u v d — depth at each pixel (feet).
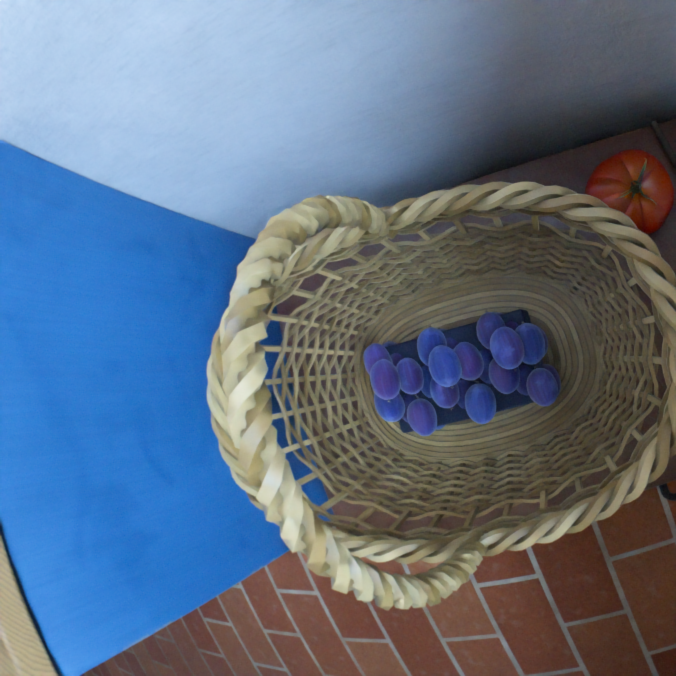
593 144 1.832
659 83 1.933
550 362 1.618
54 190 0.742
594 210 1.120
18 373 0.470
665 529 2.681
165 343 1.144
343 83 1.220
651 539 2.664
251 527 1.177
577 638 2.452
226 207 1.581
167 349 1.145
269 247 0.621
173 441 1.004
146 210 1.204
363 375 1.595
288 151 1.424
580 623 2.493
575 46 1.478
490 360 1.458
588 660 2.395
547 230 1.440
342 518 1.084
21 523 0.293
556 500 1.520
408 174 1.986
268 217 1.837
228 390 0.461
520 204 1.169
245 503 1.216
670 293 1.042
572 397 1.600
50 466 0.468
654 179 1.633
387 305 1.625
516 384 1.409
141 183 1.131
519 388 1.444
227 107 1.061
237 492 1.204
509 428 1.563
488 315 1.454
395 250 1.420
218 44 0.840
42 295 0.631
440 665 2.341
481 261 1.603
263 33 0.892
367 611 2.445
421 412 1.360
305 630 2.333
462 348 1.418
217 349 1.018
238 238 1.808
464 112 1.652
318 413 1.368
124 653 1.769
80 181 0.867
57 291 0.696
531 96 1.707
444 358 1.348
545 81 1.635
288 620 2.345
